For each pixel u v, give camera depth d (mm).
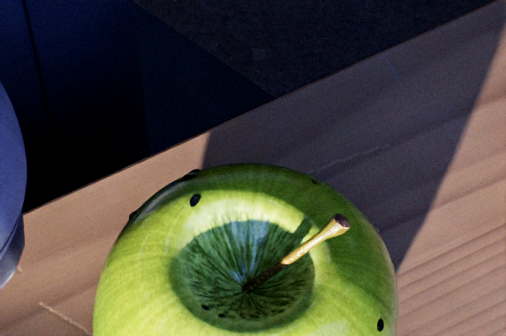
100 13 621
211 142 411
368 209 399
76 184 708
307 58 1422
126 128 722
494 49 432
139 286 309
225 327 301
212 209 320
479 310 381
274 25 1446
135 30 700
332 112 418
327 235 308
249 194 324
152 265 310
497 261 390
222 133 413
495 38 435
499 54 431
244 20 1449
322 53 1426
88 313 379
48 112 640
